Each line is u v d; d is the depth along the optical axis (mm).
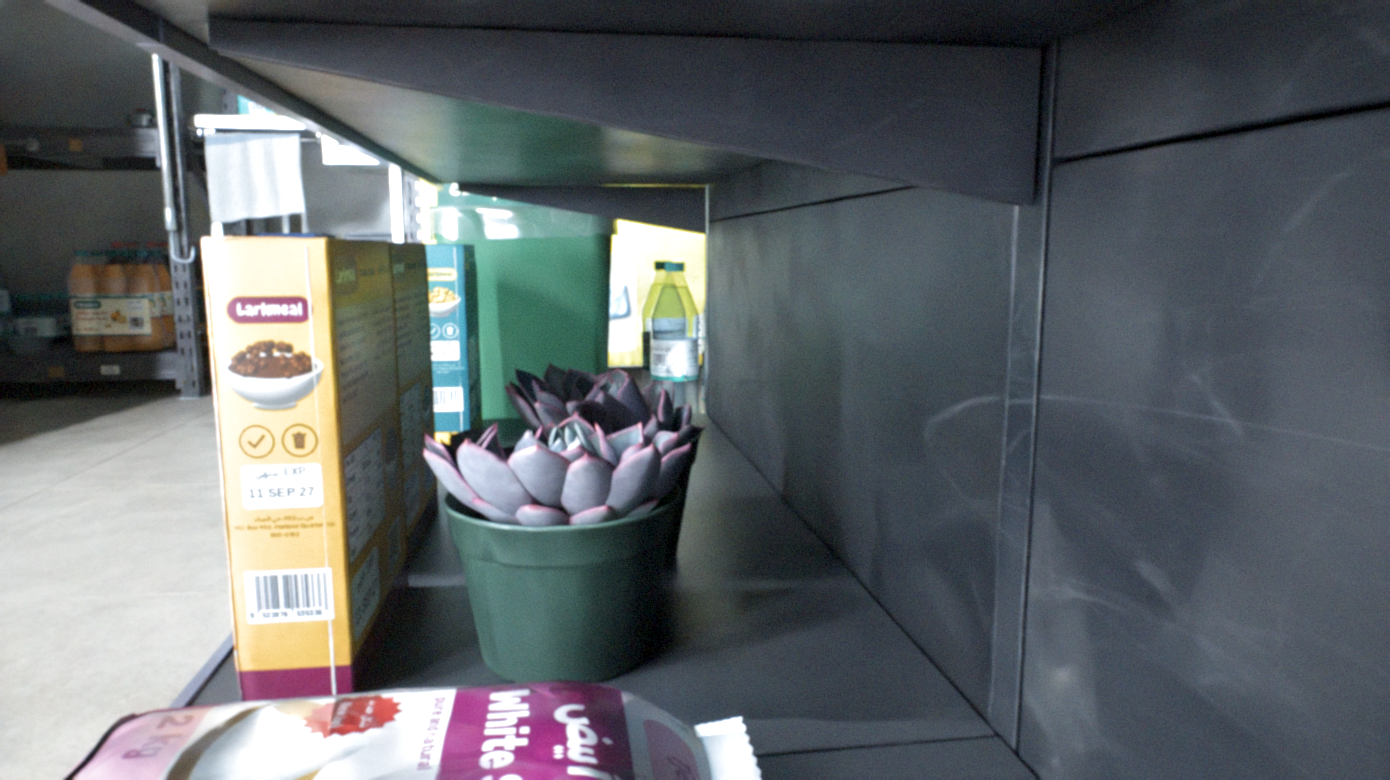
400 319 747
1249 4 311
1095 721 412
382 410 628
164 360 2752
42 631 1089
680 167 1093
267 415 501
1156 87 360
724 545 816
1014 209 474
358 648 547
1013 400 478
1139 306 374
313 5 363
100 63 3139
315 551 516
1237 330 320
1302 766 296
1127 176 380
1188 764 351
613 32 409
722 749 413
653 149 893
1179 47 347
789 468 952
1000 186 445
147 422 2397
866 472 712
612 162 1029
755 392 1108
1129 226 379
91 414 2513
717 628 638
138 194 3217
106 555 1358
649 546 549
